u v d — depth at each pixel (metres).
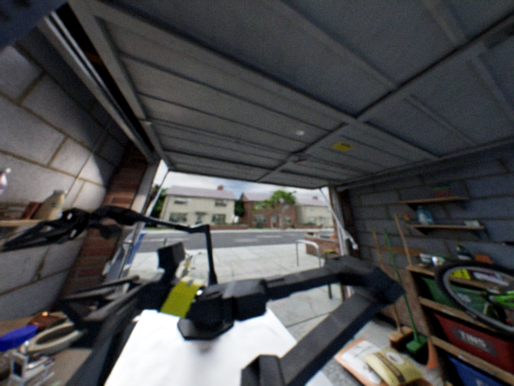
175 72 0.557
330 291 1.981
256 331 0.458
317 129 0.876
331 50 0.476
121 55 0.498
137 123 1.284
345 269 0.257
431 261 1.182
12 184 0.517
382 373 0.879
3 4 0.130
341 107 0.704
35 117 0.544
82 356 0.378
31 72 0.508
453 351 0.889
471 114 0.742
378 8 0.381
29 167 0.556
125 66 0.538
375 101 0.674
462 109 0.711
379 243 1.704
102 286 0.235
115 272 0.936
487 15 0.390
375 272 0.238
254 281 0.252
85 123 0.757
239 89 0.625
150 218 0.522
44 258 0.683
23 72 0.488
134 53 0.495
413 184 1.523
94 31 0.416
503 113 0.732
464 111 0.723
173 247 0.241
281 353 0.384
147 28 0.407
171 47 0.451
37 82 0.530
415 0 0.366
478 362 0.811
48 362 0.327
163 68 0.543
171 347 0.396
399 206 1.596
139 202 1.113
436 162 1.398
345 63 0.514
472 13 0.386
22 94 0.496
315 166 1.487
